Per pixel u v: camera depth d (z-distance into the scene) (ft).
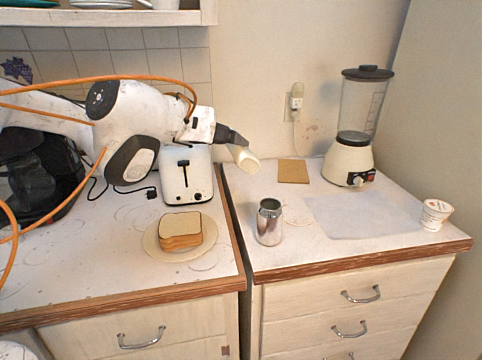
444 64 2.637
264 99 3.385
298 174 3.332
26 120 1.327
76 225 2.544
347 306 2.534
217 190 3.044
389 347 3.084
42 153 2.744
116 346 2.147
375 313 2.657
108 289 1.917
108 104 1.239
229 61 3.087
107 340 2.090
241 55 3.078
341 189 3.056
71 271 2.064
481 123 2.365
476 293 2.577
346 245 2.284
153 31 2.792
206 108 1.571
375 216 2.613
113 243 2.324
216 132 1.835
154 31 2.793
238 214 2.682
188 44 2.909
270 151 3.771
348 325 2.679
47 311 1.784
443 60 2.644
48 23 1.846
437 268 2.453
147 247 2.196
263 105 3.422
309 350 2.789
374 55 3.357
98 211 2.732
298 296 2.285
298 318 2.454
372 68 2.576
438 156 2.794
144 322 2.065
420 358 3.362
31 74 2.792
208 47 2.964
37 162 2.467
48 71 2.805
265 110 3.460
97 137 1.361
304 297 2.308
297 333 2.580
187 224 2.269
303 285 2.221
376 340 2.945
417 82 2.954
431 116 2.826
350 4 3.021
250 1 2.831
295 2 2.911
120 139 1.369
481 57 2.323
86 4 2.062
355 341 2.872
